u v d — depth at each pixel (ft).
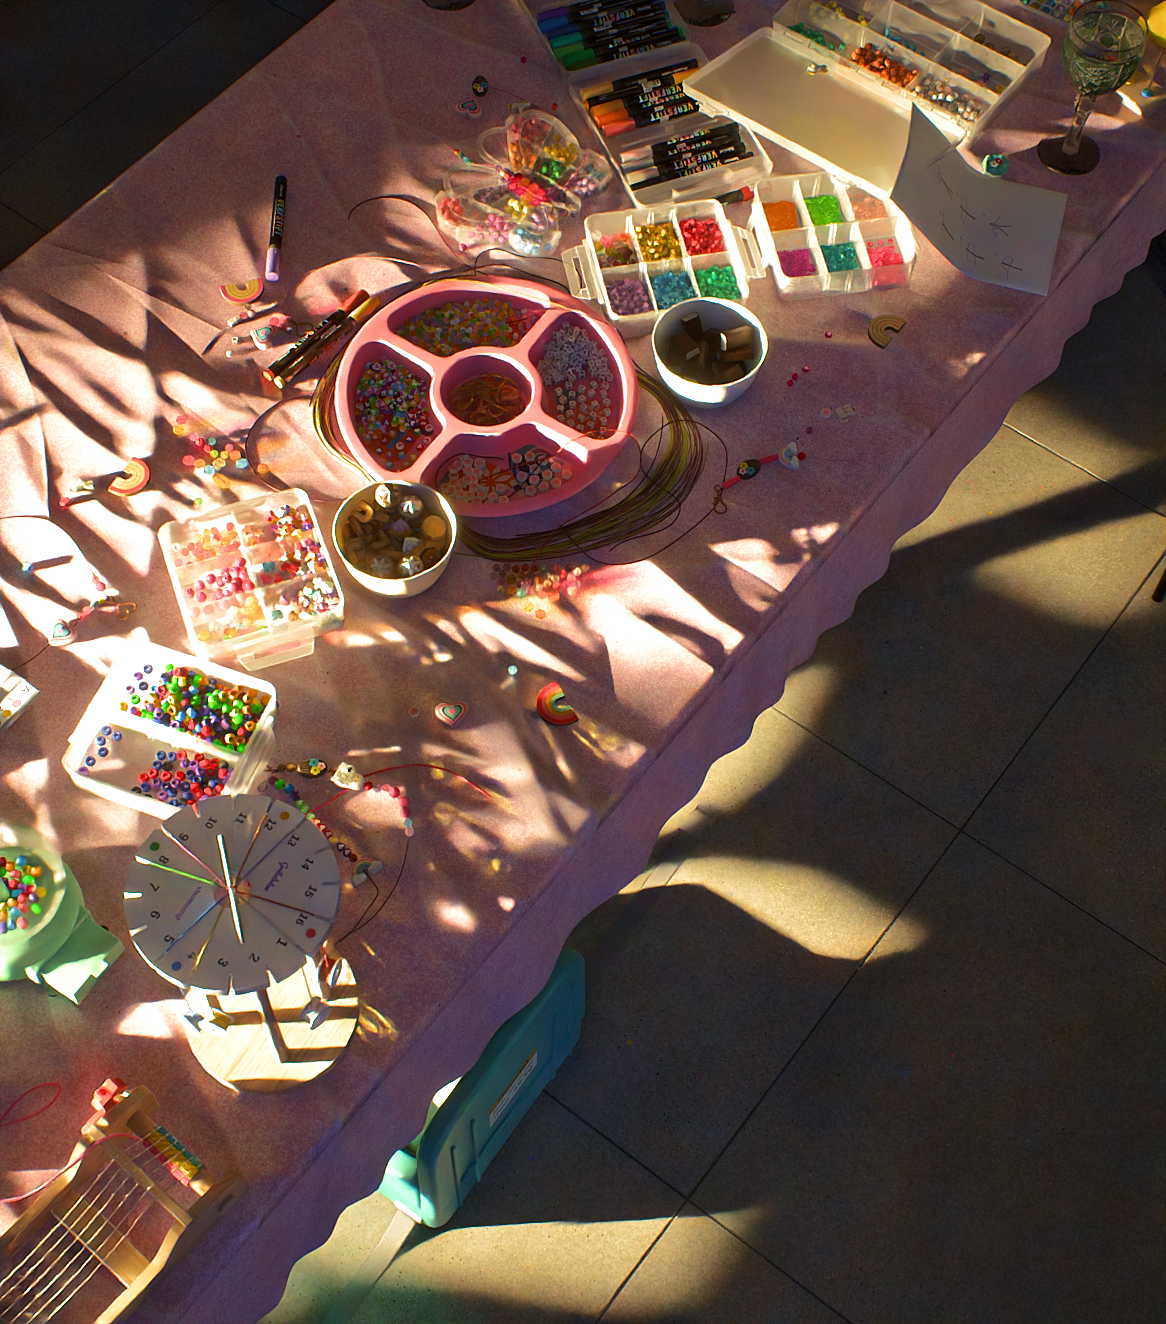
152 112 10.244
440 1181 6.769
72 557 5.860
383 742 5.556
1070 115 6.902
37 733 5.550
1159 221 7.369
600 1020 7.720
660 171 6.669
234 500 5.979
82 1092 5.015
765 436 6.144
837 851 8.119
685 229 6.524
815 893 8.019
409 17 7.095
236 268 6.461
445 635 5.744
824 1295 7.190
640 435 6.137
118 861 5.350
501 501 5.967
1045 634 8.686
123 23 10.585
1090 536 8.964
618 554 5.903
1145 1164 7.464
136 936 4.372
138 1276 4.706
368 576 5.634
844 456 6.110
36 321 6.328
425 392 6.167
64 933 5.133
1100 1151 7.487
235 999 5.104
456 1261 7.227
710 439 6.134
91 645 5.703
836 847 8.128
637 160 6.683
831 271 6.476
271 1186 4.901
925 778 8.303
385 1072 5.076
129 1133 4.934
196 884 4.439
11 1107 4.985
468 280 6.318
